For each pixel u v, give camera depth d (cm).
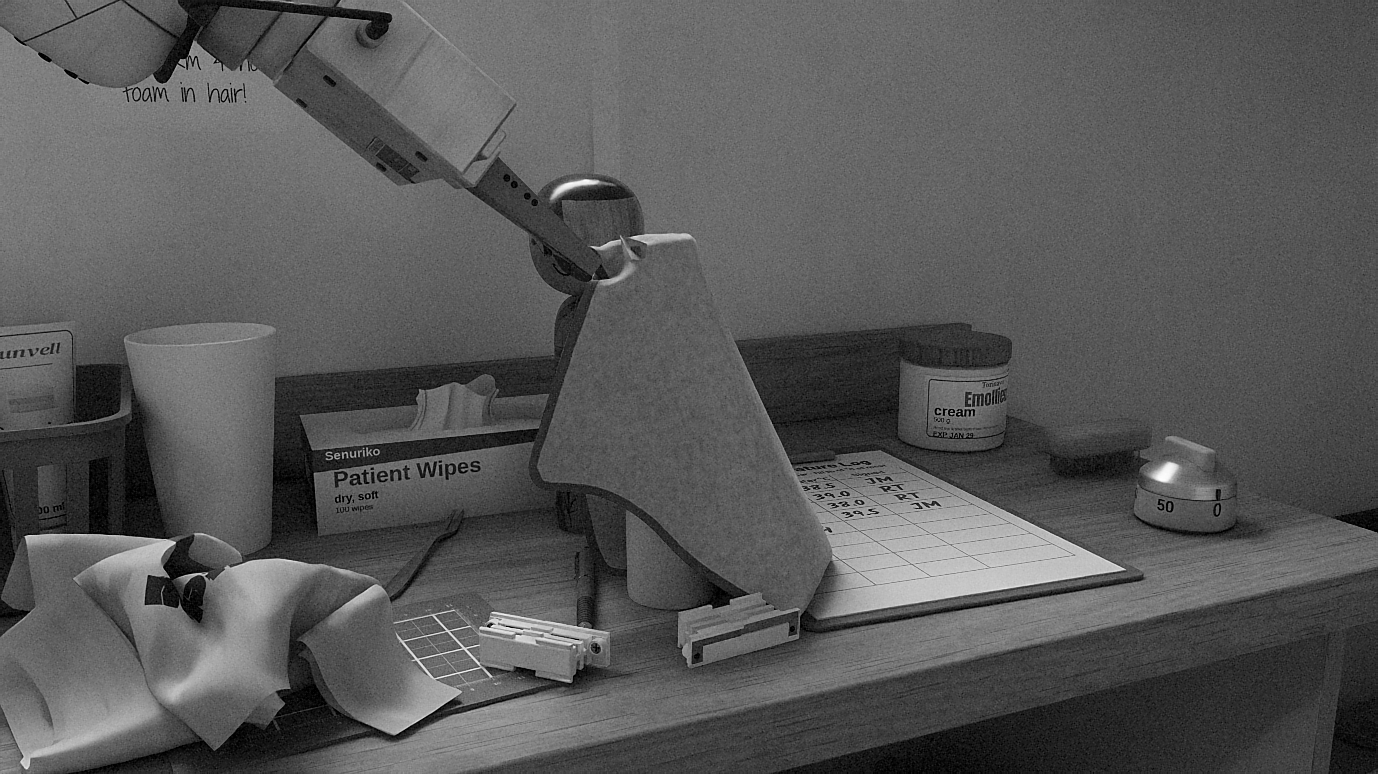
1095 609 65.0
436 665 57.9
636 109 99.0
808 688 55.7
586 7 95.5
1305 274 137.1
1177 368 131.4
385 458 78.4
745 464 61.8
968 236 115.9
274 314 90.1
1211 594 67.1
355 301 92.4
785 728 54.9
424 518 80.2
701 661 58.1
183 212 86.0
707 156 102.5
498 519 81.0
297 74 54.0
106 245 84.4
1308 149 133.2
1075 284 122.8
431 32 50.1
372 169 91.0
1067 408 125.7
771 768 55.0
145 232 85.2
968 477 90.7
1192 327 131.1
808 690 55.5
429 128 50.6
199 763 48.8
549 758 50.0
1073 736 102.9
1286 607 68.4
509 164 95.4
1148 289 127.2
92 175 83.1
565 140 97.0
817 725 55.7
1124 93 120.5
